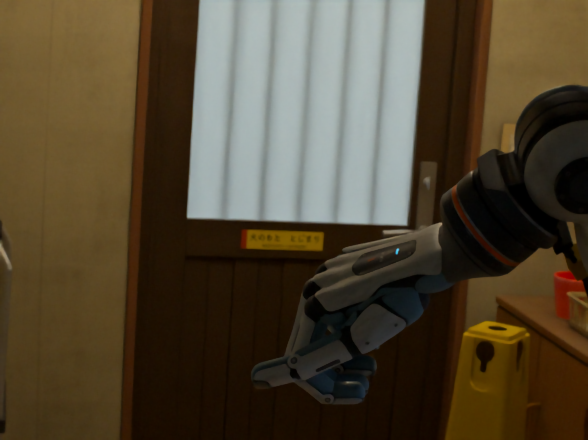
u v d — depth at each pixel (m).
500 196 0.773
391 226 3.320
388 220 3.332
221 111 3.203
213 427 3.339
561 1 3.224
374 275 0.812
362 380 0.862
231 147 3.223
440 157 3.310
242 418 3.345
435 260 0.801
